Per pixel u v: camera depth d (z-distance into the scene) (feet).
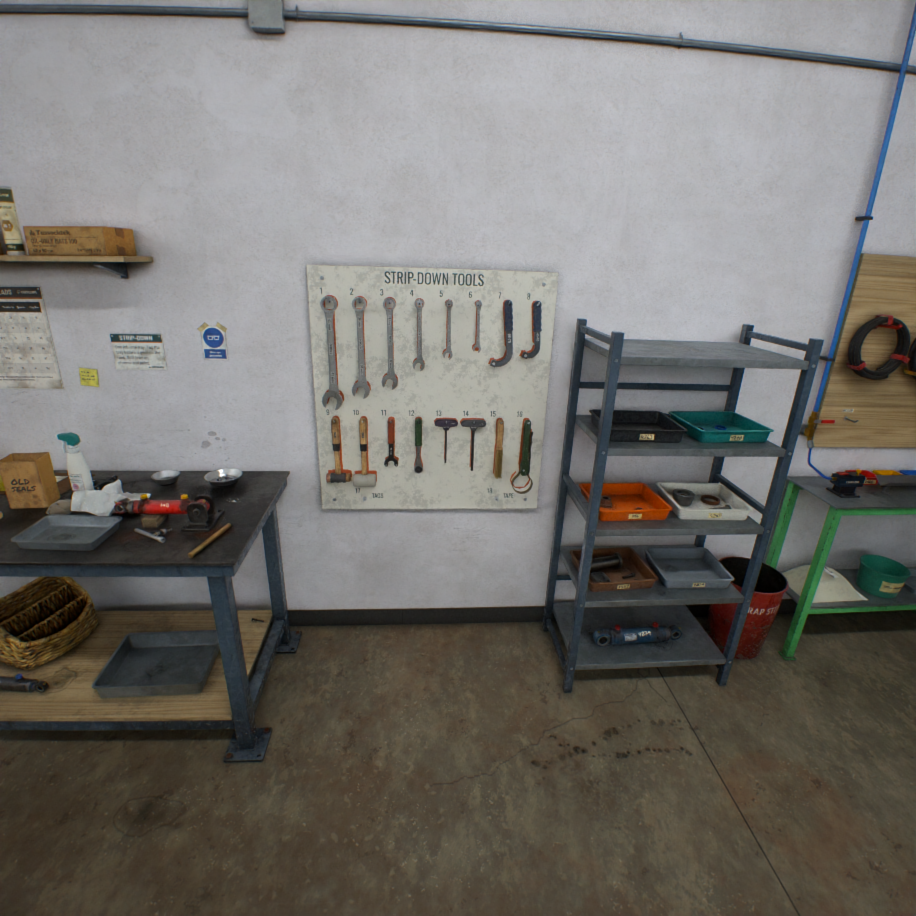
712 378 7.654
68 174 6.116
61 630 7.203
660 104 6.301
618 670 7.981
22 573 5.173
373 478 7.516
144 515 6.116
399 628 8.759
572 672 7.391
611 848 5.464
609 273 7.006
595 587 7.111
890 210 6.940
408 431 7.504
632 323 7.275
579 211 6.695
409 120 6.187
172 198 6.303
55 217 6.273
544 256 6.869
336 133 6.182
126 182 6.199
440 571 8.536
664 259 6.987
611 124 6.349
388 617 8.783
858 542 8.951
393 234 6.642
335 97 6.044
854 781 6.222
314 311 6.810
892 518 8.820
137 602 8.357
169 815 5.619
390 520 8.131
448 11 5.808
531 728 6.926
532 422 7.588
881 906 4.905
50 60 5.681
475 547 8.417
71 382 7.016
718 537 8.688
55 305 6.644
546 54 6.030
